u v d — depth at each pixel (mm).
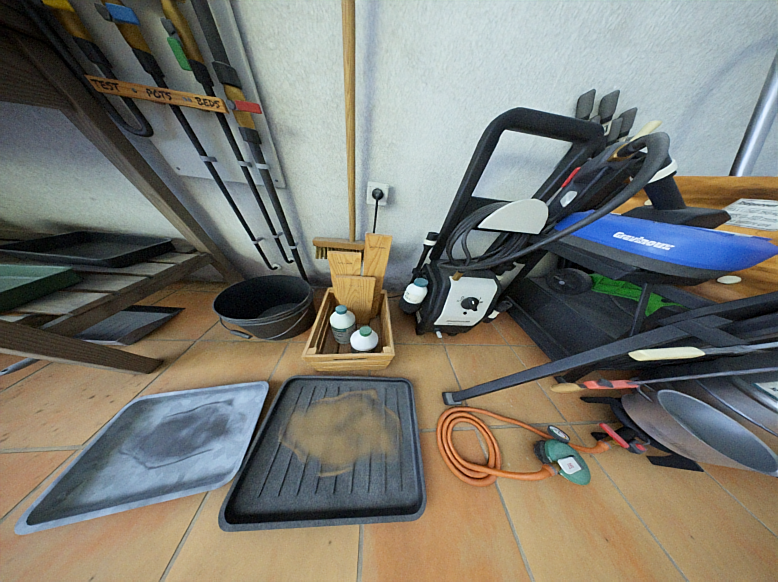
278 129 414
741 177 295
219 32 297
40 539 274
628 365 640
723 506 399
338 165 477
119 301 420
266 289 678
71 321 354
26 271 393
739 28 317
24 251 427
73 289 401
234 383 493
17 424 376
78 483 320
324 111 391
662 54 338
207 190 522
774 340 368
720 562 333
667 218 269
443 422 473
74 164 459
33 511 279
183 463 356
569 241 353
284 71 344
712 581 314
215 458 367
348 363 474
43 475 325
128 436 379
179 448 372
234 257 747
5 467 328
